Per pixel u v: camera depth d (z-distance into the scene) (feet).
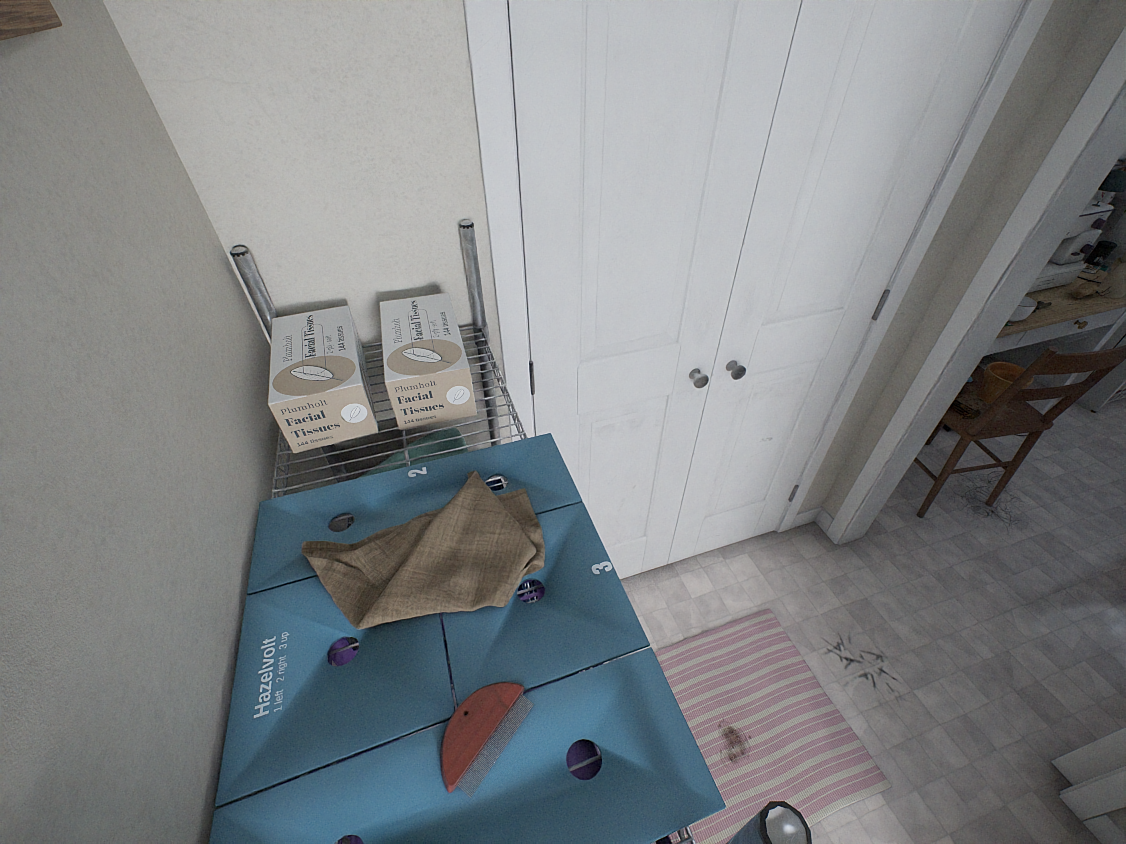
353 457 3.736
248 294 2.792
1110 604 6.141
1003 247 4.136
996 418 6.395
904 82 3.301
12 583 0.997
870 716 5.217
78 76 1.668
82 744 1.073
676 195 3.266
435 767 1.454
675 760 1.465
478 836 1.341
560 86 2.650
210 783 1.472
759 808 4.634
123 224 1.707
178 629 1.479
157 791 1.257
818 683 5.427
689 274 3.706
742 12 2.719
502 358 3.591
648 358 4.083
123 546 1.328
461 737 1.476
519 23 2.429
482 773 1.429
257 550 1.994
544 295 3.400
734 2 2.699
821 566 6.499
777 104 3.101
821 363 4.889
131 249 1.718
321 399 2.297
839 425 5.628
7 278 1.164
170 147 2.257
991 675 5.525
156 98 2.189
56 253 1.346
